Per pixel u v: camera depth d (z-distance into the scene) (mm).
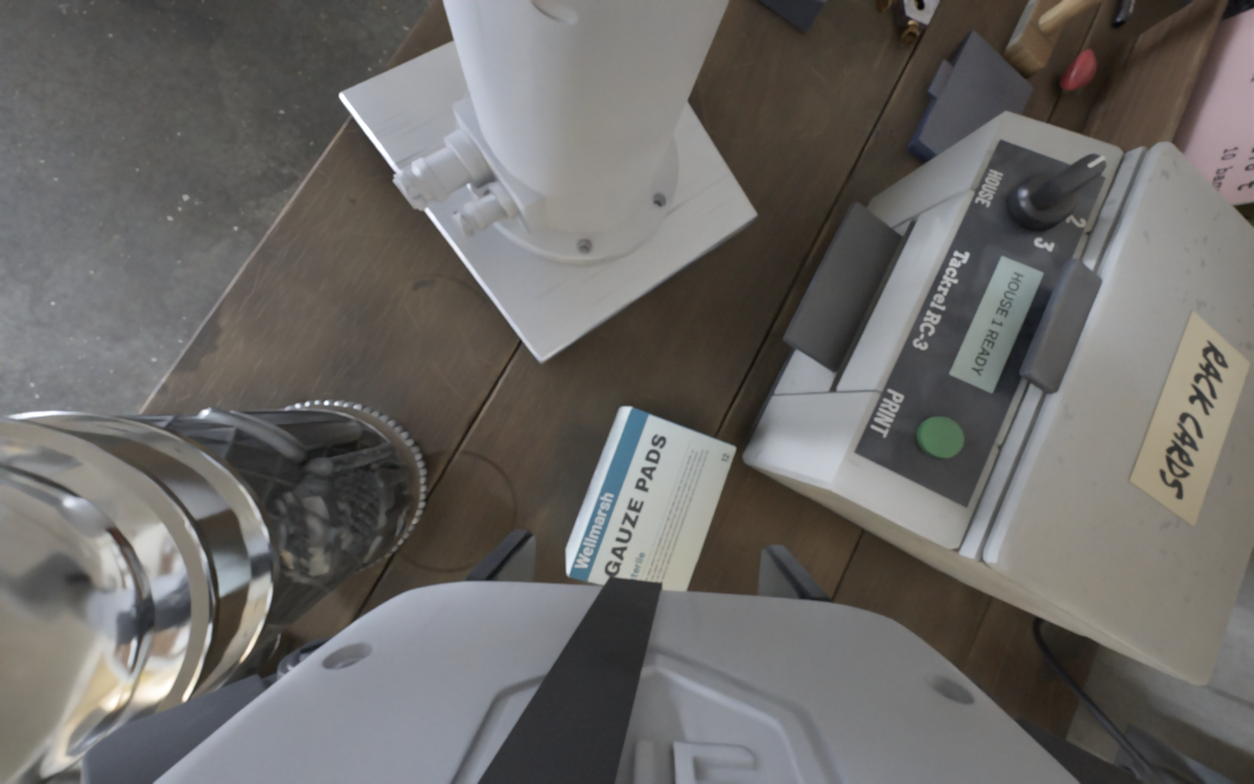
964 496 178
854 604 312
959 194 207
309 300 227
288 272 224
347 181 231
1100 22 378
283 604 122
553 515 258
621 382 269
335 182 230
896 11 319
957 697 57
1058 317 174
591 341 264
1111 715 382
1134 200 186
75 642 78
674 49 121
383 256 235
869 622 71
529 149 164
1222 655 346
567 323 242
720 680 53
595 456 264
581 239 235
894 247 232
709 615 69
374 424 214
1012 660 350
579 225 225
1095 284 179
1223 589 196
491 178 207
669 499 235
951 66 318
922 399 186
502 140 170
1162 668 199
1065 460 171
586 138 151
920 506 179
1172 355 187
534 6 103
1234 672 337
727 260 287
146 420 113
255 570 109
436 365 242
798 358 272
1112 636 181
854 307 226
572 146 156
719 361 285
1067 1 317
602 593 71
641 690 51
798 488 253
